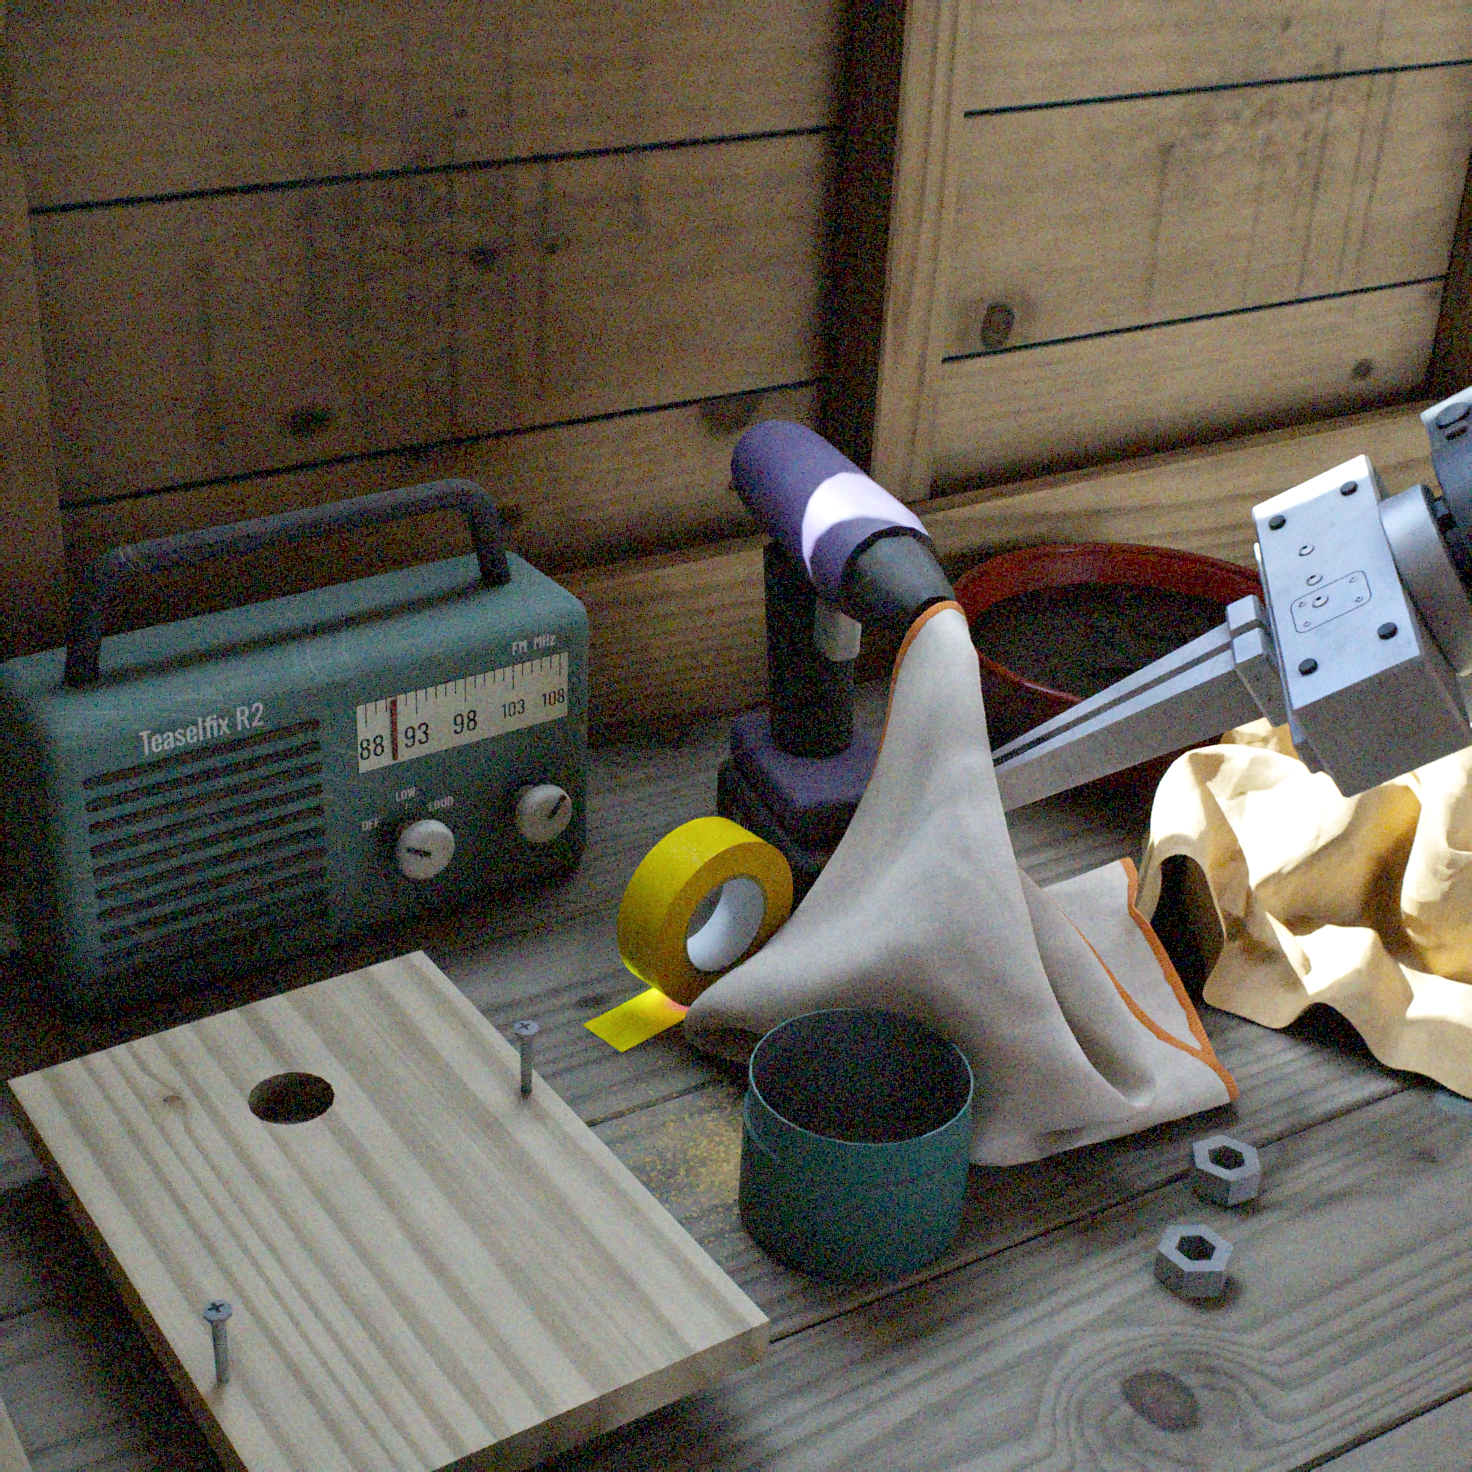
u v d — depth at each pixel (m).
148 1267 0.665
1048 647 1.033
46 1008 0.836
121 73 0.854
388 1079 0.748
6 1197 0.744
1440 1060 0.833
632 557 1.076
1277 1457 0.668
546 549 1.049
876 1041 0.768
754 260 1.039
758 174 1.020
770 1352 0.697
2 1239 0.726
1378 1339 0.714
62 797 0.777
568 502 1.044
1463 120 1.240
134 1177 0.699
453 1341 0.644
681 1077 0.816
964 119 1.066
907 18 0.974
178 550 0.794
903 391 1.060
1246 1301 0.727
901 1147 0.703
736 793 0.946
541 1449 0.623
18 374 0.838
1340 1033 0.858
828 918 0.823
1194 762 0.909
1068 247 1.133
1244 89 1.148
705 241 1.021
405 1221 0.687
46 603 0.883
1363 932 0.877
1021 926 0.755
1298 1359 0.705
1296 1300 0.728
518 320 0.989
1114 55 1.096
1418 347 1.301
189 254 0.899
